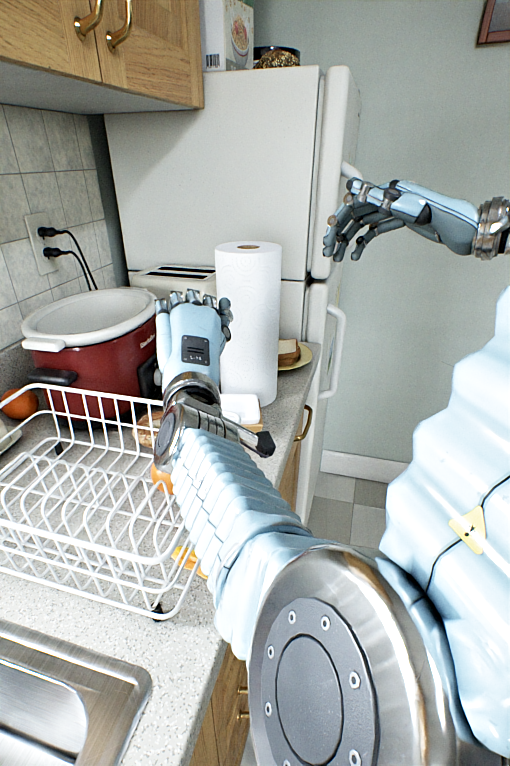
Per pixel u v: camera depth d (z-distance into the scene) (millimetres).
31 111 809
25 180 818
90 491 590
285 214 959
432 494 112
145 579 472
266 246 707
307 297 1060
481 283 1468
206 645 426
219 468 282
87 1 515
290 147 884
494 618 87
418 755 90
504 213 454
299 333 1107
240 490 256
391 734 96
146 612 430
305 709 122
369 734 100
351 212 563
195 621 448
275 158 904
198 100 849
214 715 604
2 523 404
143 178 1009
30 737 508
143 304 828
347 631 114
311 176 906
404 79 1240
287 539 200
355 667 109
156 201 1029
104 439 738
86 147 972
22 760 496
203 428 368
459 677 94
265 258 667
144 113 931
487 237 465
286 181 922
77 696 390
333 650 117
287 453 728
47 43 466
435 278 1504
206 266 1082
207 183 972
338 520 1840
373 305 1621
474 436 104
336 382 1184
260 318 719
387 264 1527
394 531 121
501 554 93
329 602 125
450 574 99
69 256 973
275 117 863
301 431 1231
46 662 409
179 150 951
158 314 489
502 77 1178
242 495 255
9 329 835
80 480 610
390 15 1178
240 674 806
